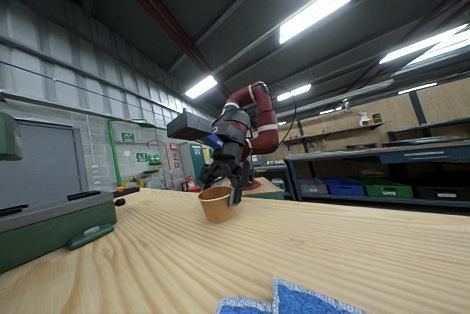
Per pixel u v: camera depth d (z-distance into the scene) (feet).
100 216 0.564
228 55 9.626
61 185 3.958
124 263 0.336
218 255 0.321
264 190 1.491
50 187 3.764
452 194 2.693
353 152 3.362
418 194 2.955
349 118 5.041
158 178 7.084
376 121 4.345
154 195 1.137
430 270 0.222
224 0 6.268
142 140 6.748
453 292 0.188
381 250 0.275
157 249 0.376
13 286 0.306
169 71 10.063
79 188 4.289
